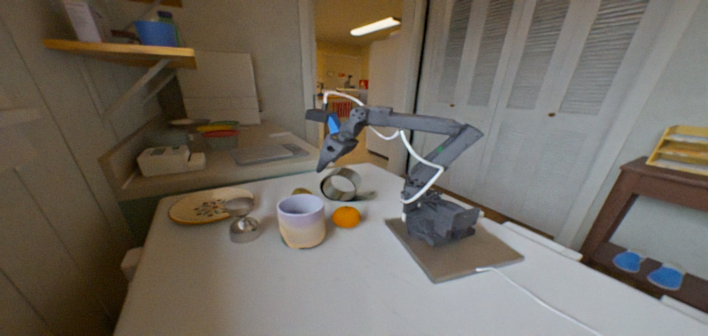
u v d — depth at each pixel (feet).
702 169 2.921
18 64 1.143
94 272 1.342
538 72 4.633
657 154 3.253
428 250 1.187
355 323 0.862
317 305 0.930
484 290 1.007
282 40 4.986
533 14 4.524
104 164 1.695
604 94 3.950
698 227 3.336
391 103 8.743
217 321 0.863
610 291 1.010
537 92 4.733
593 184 4.153
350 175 1.696
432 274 1.038
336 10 11.134
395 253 1.221
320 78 20.546
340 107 12.998
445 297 0.972
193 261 1.150
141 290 0.987
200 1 4.139
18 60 1.149
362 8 10.790
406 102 7.194
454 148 1.135
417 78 7.096
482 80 5.652
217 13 4.311
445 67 6.429
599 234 3.487
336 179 2.153
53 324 0.992
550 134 4.671
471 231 1.284
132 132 2.538
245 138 3.476
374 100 9.582
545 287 1.026
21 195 0.986
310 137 6.083
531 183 5.154
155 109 3.940
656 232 3.679
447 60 6.283
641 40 3.489
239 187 1.964
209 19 4.288
